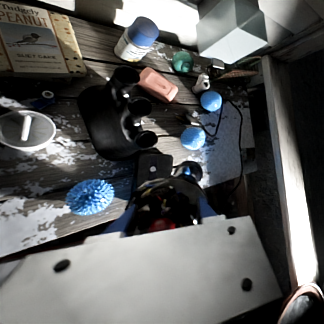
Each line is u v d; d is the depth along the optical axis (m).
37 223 0.336
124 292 0.094
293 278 0.712
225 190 1.265
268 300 0.102
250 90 0.861
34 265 0.099
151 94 0.491
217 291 0.102
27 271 0.096
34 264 0.099
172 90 0.524
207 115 0.632
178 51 0.578
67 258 0.105
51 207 0.350
